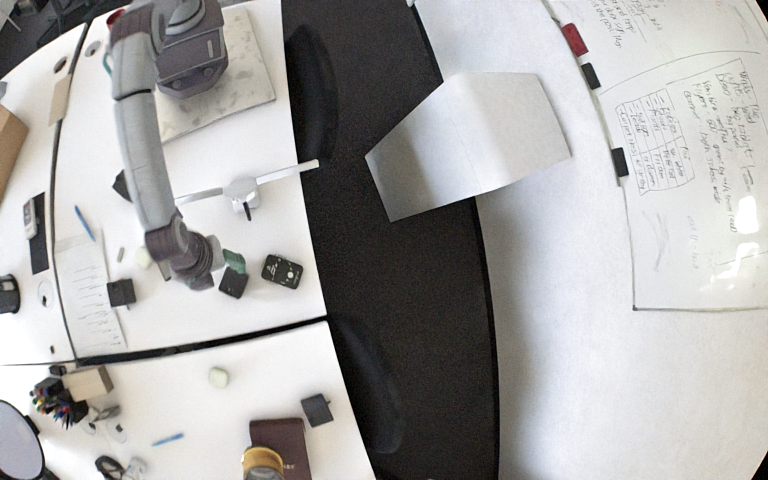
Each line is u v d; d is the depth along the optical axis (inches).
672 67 18.63
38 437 10.34
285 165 29.09
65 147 18.80
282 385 25.92
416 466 61.02
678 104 20.10
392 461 58.92
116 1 26.16
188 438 21.26
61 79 17.16
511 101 34.07
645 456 24.30
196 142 25.77
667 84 20.70
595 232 40.72
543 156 35.28
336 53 63.16
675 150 22.93
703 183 19.22
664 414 23.59
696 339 20.78
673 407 22.14
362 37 66.24
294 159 29.48
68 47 17.00
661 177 26.36
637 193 31.10
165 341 22.93
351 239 60.64
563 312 49.07
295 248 28.80
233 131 27.30
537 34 40.61
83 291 19.28
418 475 60.96
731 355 12.98
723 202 16.12
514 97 34.48
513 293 62.44
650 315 30.32
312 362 27.27
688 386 20.29
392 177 54.06
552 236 50.25
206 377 23.25
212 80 24.89
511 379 64.50
